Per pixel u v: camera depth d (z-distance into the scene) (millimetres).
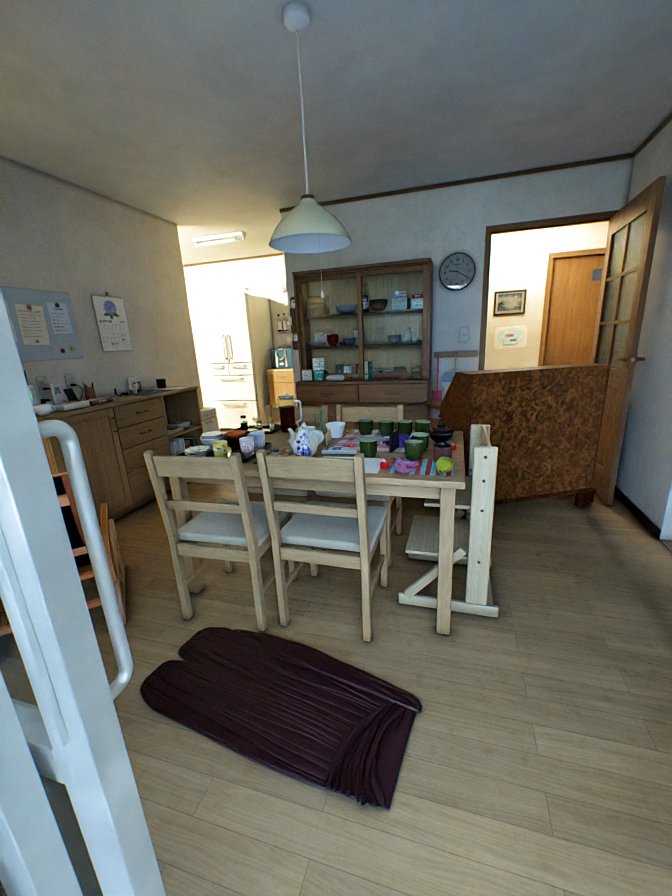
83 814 358
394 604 1954
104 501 2930
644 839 1016
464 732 1311
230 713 1408
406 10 1578
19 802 317
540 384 2556
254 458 1924
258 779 1201
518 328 5158
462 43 1773
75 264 3098
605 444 3016
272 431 2410
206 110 2181
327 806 1122
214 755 1277
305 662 1600
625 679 1477
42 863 337
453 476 1548
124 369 3593
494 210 3359
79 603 308
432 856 1004
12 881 340
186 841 1059
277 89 2030
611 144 2834
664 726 1298
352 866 992
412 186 3444
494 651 1637
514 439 2630
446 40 1750
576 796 1117
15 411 258
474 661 1592
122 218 3510
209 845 1048
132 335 3667
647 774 1162
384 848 1024
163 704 1455
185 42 1686
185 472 1625
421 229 3560
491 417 2551
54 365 2967
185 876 989
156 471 1665
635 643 1642
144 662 1671
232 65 1839
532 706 1390
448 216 3470
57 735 317
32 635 293
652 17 1677
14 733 311
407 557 2363
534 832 1041
